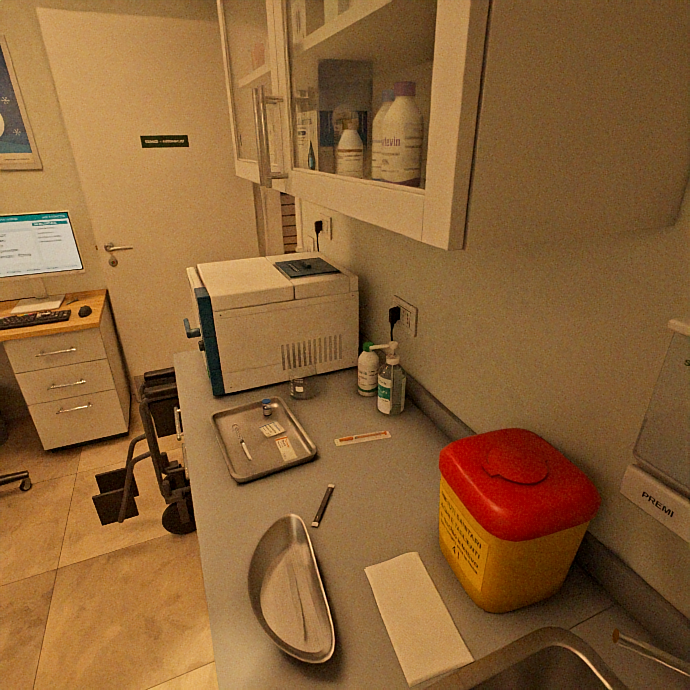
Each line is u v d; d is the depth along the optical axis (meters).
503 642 0.611
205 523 0.809
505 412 0.852
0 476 2.063
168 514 1.798
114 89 2.143
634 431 0.606
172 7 2.213
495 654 0.596
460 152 0.367
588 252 0.623
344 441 1.022
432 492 0.871
